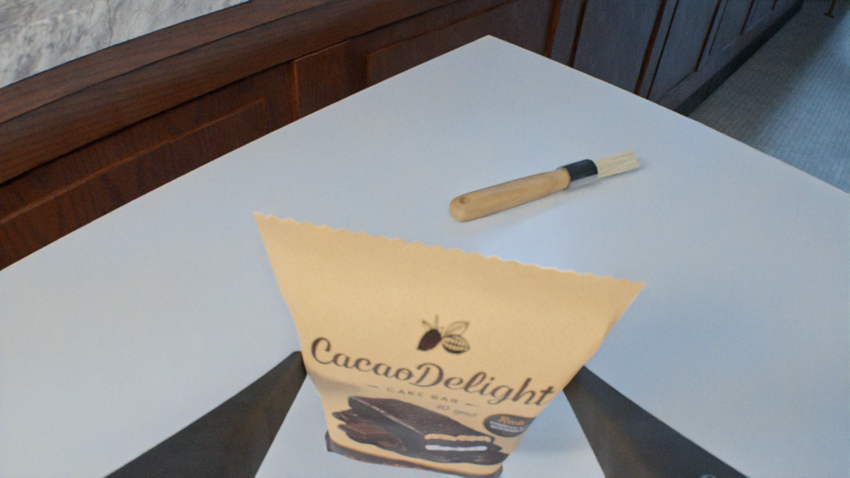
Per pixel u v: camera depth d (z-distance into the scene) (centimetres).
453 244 43.9
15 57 39.0
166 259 40.8
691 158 55.3
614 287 11.4
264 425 12.2
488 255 43.3
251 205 45.7
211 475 9.4
